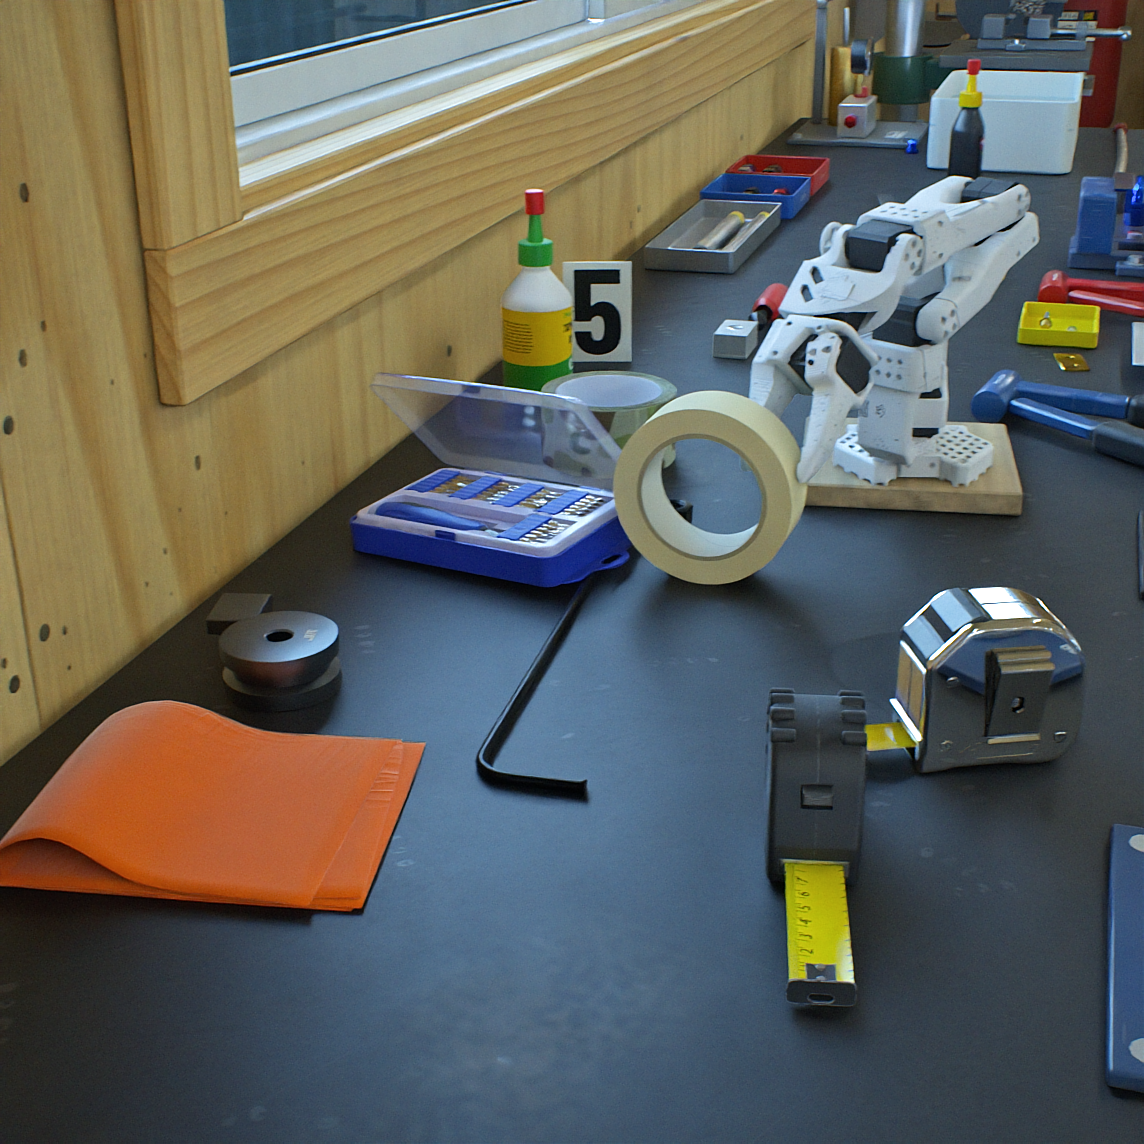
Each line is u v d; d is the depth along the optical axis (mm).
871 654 925
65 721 861
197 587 1016
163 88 882
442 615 978
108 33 861
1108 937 678
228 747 816
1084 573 1026
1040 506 1132
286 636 893
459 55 1523
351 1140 577
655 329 1565
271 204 1030
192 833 747
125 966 670
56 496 862
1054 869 727
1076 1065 610
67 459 868
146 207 898
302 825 755
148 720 809
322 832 750
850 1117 586
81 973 666
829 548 1067
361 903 704
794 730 710
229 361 985
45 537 857
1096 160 2401
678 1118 586
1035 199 2135
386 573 1036
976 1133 578
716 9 2175
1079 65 2863
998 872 726
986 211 1069
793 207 2026
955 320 1058
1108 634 946
